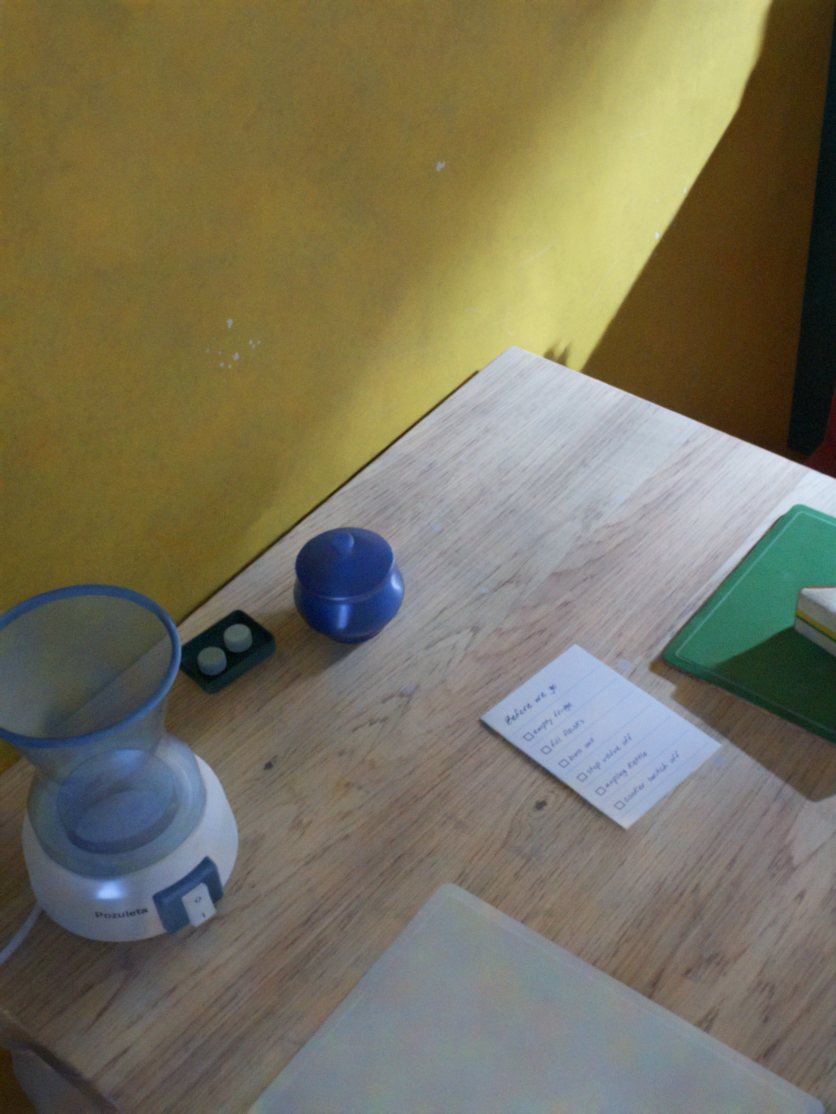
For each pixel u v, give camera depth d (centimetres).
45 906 110.8
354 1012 104.8
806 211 202.0
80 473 117.9
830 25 185.2
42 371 110.6
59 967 109.9
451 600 131.6
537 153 148.0
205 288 120.2
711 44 165.2
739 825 113.4
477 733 121.4
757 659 123.4
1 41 96.7
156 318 117.3
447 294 146.1
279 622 131.5
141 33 105.0
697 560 132.5
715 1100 98.4
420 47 128.2
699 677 122.7
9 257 104.2
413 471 143.4
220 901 112.6
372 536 127.7
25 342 108.3
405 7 124.8
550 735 120.4
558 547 134.9
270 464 135.7
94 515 121.0
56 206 105.5
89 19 101.2
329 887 112.6
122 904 107.0
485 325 153.4
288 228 124.8
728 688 121.7
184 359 121.6
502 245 149.9
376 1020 104.2
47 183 104.1
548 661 125.9
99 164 106.9
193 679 127.1
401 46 126.3
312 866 114.0
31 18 97.7
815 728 118.2
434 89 131.9
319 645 129.3
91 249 109.5
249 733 123.3
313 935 110.0
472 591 132.1
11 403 109.6
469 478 142.1
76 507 119.1
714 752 118.0
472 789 117.7
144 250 113.5
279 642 129.9
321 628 126.1
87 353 113.3
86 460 117.8
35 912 112.6
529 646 127.2
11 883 115.2
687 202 175.6
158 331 118.1
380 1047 102.8
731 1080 99.2
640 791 116.0
